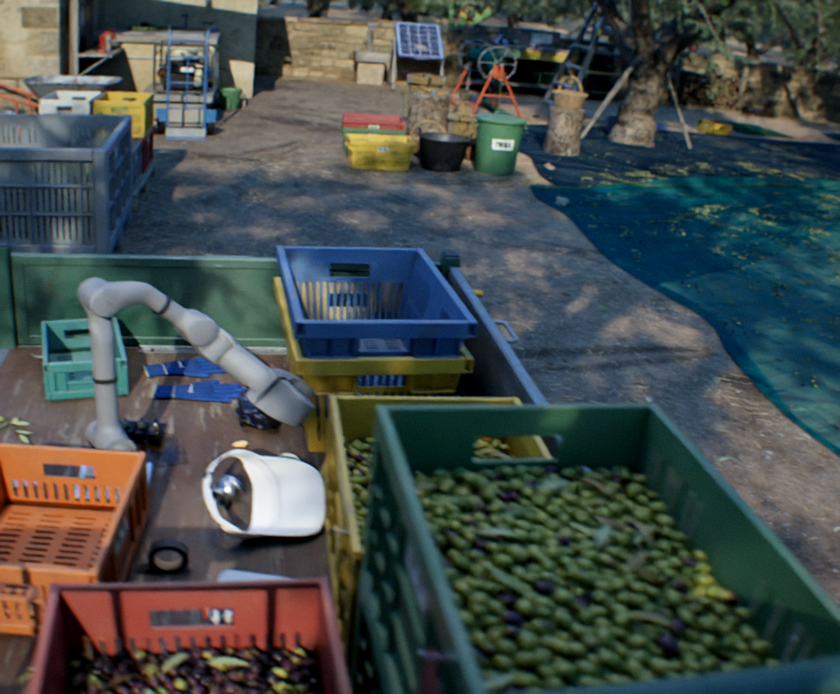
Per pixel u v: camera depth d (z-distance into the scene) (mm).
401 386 2036
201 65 9417
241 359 1859
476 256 5675
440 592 782
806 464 3438
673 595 926
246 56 11398
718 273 5796
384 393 2051
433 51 13869
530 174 8294
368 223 6196
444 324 1960
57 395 2185
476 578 945
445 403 1773
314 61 14368
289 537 1765
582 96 9136
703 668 833
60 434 2052
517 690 788
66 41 8826
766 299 5372
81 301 1666
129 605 1166
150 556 1594
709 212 7496
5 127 5396
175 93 9287
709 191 8283
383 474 1076
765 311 5154
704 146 11132
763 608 909
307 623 1236
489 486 1118
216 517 1674
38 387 2262
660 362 4301
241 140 8761
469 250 5785
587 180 8263
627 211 7213
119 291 1660
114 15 10878
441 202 6946
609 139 10753
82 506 1752
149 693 1110
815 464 3443
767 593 894
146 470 1725
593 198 7547
